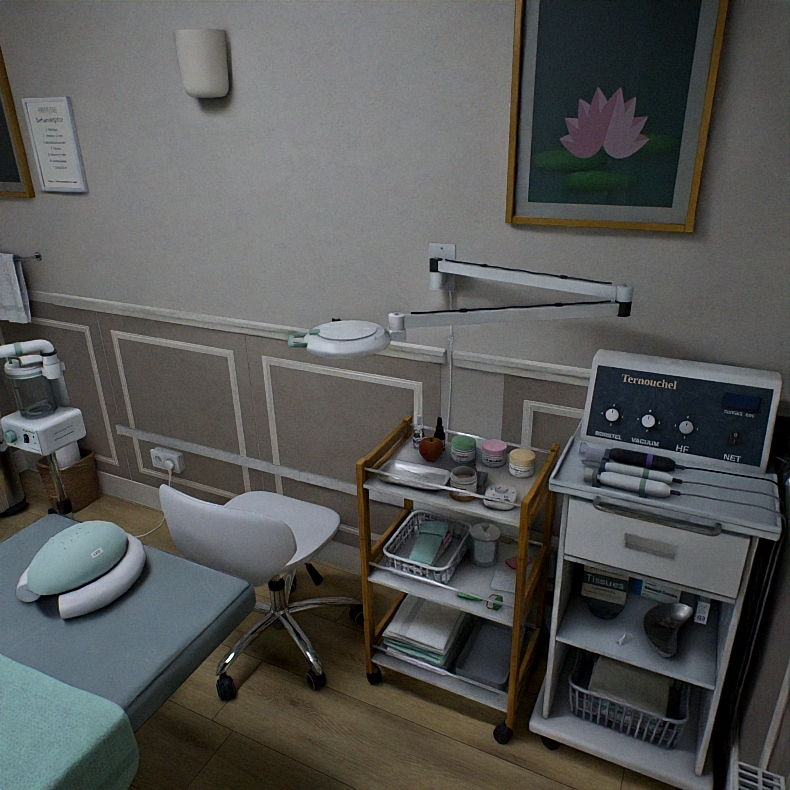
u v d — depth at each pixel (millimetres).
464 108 1695
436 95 1715
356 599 2368
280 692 1997
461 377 1993
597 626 1680
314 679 1975
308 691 1998
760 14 1356
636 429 1592
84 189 2392
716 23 1372
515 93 1599
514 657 1689
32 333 2882
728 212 1514
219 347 2401
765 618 1512
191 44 1873
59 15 2175
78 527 1397
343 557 2510
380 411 2176
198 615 1326
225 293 2296
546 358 1847
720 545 1349
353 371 2163
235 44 1923
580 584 1829
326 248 2041
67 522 1641
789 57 1361
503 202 1739
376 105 1798
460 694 1836
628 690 1763
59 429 1815
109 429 2884
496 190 1736
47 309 2773
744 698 1611
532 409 1919
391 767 1761
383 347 1426
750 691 1542
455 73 1673
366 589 1845
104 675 1188
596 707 1774
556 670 1783
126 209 2361
